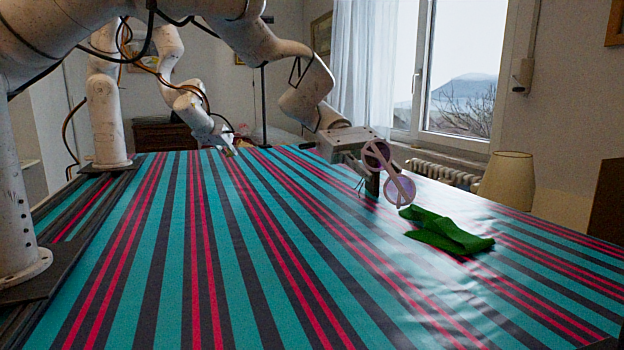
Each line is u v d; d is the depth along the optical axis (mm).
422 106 2154
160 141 3749
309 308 434
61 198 866
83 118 2953
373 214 766
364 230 677
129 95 3609
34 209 751
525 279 498
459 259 558
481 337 381
